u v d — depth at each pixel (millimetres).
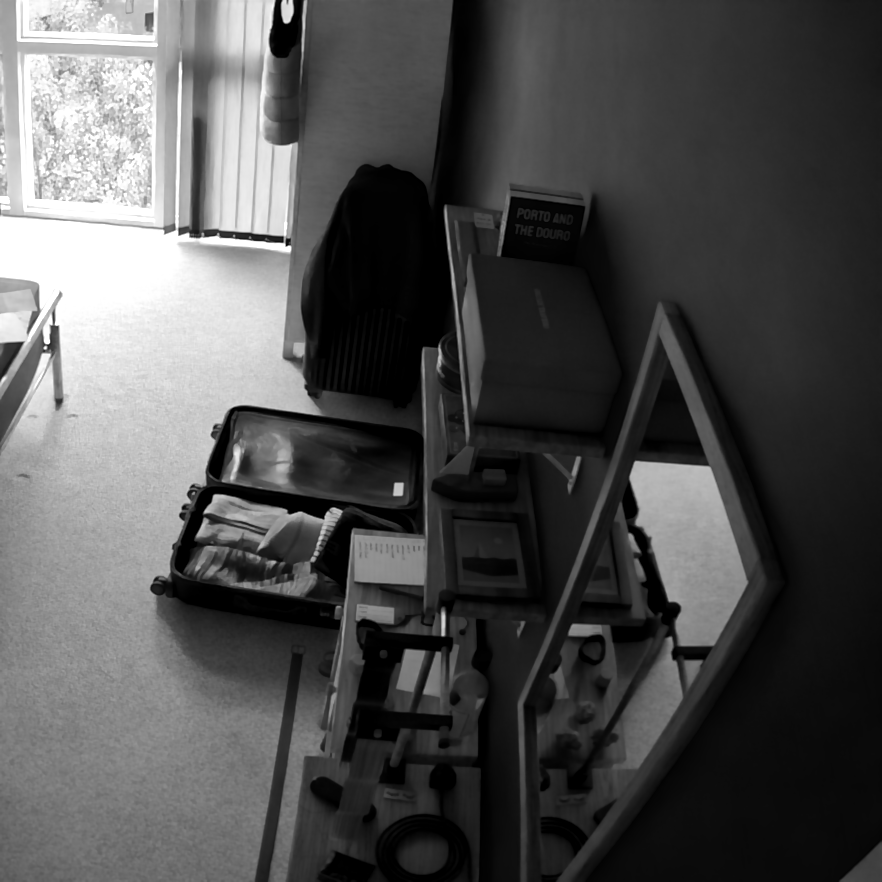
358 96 3508
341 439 3432
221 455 3500
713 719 718
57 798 2252
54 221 5212
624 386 1207
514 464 1718
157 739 2447
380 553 2077
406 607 1940
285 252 4976
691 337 967
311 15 3384
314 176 3697
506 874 1266
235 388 3920
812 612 585
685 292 1000
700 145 973
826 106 648
